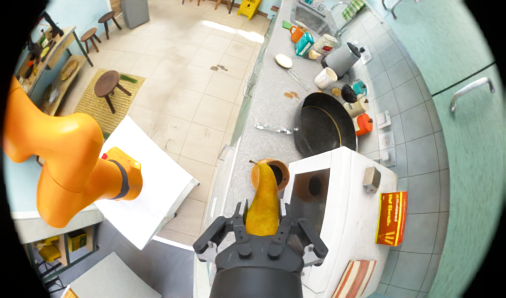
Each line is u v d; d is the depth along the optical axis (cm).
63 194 10.8
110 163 29.5
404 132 47.5
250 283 7.5
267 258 11.9
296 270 10.4
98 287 33.2
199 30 166.4
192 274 103.5
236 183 49.4
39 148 6.3
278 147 57.4
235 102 157.9
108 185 25.4
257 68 117.9
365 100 63.9
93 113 100.1
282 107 62.4
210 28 173.2
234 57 172.3
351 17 86.6
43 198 6.7
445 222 19.4
